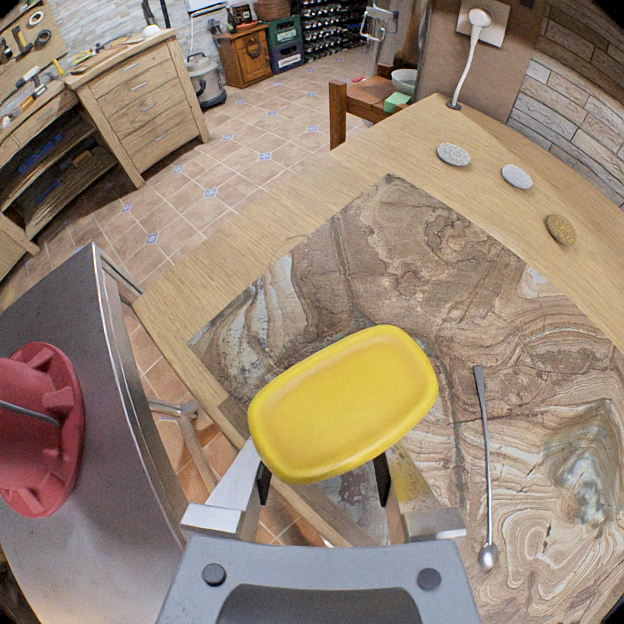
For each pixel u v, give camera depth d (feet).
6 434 0.519
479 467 0.648
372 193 1.056
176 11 4.798
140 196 5.585
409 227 0.977
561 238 0.891
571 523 0.524
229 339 0.854
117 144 4.604
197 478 3.284
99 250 1.115
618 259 0.874
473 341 0.793
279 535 2.954
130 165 5.149
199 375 0.818
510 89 1.114
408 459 0.358
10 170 4.567
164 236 4.975
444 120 1.286
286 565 0.189
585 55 0.621
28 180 4.351
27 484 0.590
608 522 0.484
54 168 5.604
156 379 3.867
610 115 0.751
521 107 1.154
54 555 0.559
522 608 0.435
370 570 0.181
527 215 0.986
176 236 4.941
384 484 0.338
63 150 4.589
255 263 0.962
